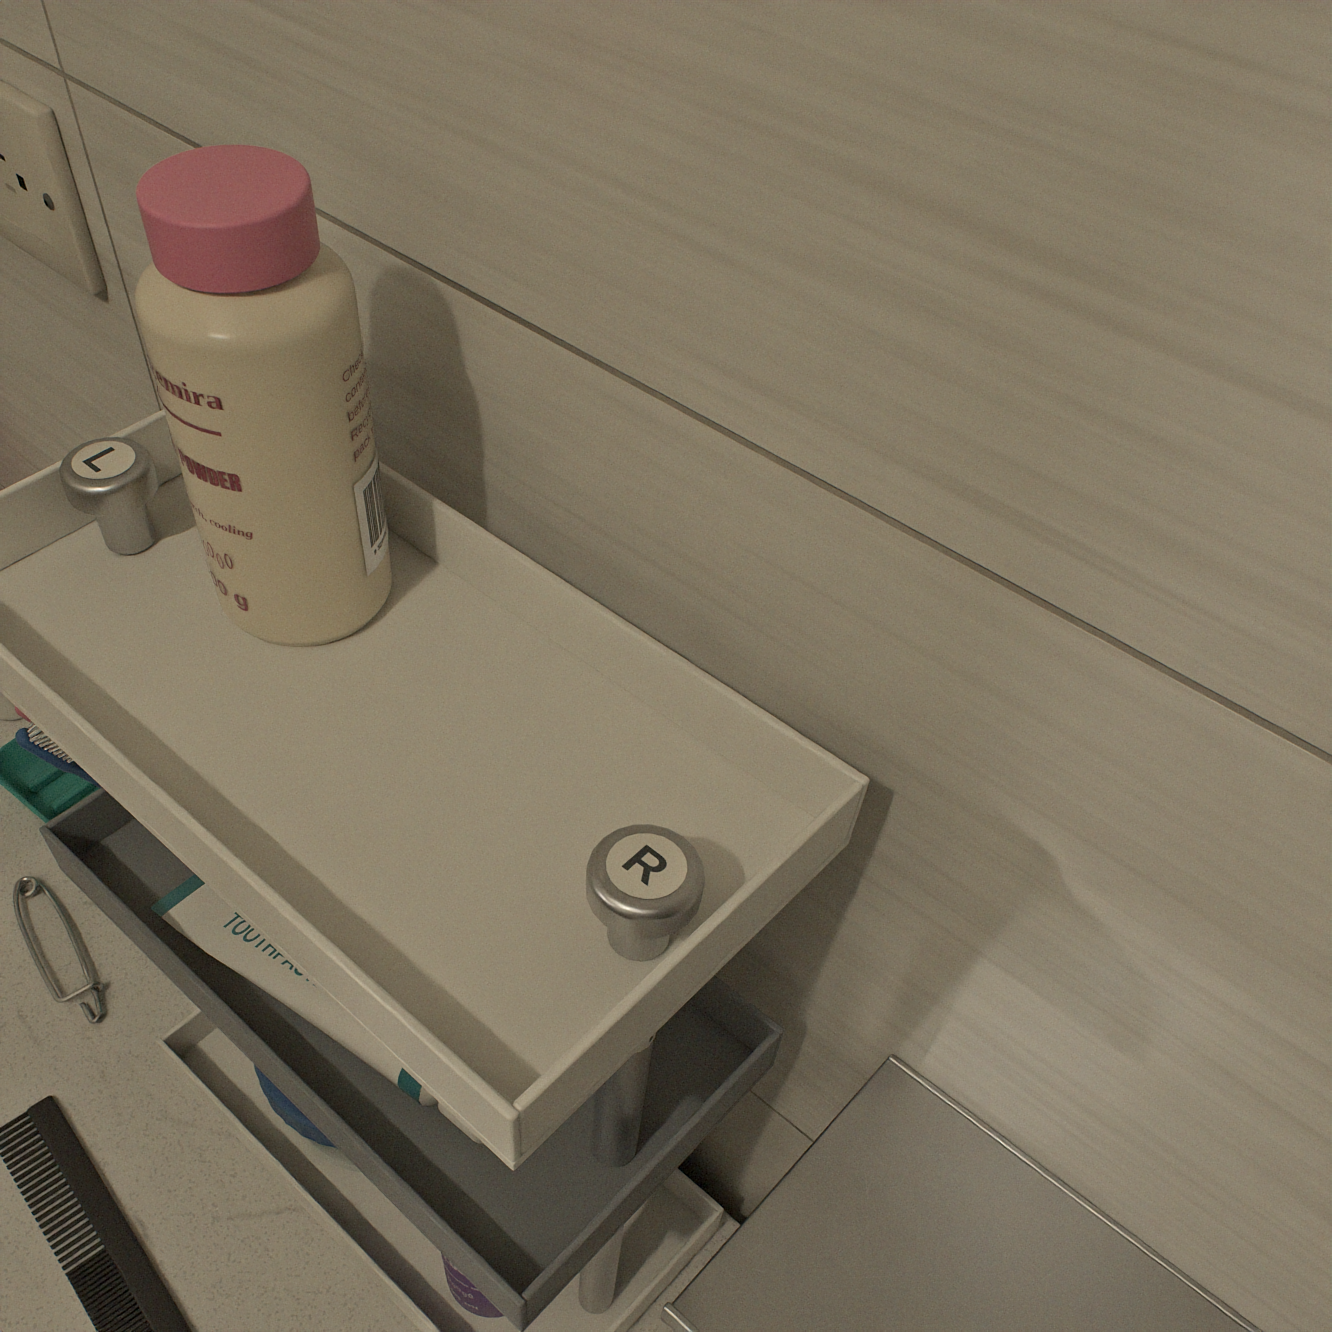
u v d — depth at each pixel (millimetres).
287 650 369
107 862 487
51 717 333
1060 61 206
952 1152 406
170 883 482
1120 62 199
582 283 314
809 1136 513
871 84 230
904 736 330
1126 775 285
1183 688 261
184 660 366
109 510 371
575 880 320
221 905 470
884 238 247
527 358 346
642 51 261
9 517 379
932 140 229
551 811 333
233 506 326
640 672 349
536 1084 259
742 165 260
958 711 310
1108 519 249
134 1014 658
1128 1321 375
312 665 365
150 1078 636
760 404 296
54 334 569
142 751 344
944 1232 390
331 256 304
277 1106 554
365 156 343
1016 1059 380
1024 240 228
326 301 295
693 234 280
